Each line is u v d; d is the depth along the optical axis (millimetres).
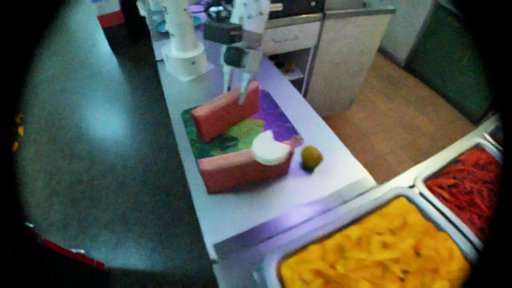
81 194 1398
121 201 1383
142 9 1842
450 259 288
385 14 1278
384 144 1729
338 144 556
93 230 1253
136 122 1824
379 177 1537
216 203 452
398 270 281
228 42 382
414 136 1793
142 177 1499
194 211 1360
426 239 311
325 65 1425
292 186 480
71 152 1615
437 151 1697
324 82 1553
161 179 1494
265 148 393
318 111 1802
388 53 2581
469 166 410
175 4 548
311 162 483
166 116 1872
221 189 467
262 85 701
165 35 920
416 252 304
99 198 1387
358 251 309
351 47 1392
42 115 1883
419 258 270
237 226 424
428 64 2143
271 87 696
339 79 1597
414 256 295
